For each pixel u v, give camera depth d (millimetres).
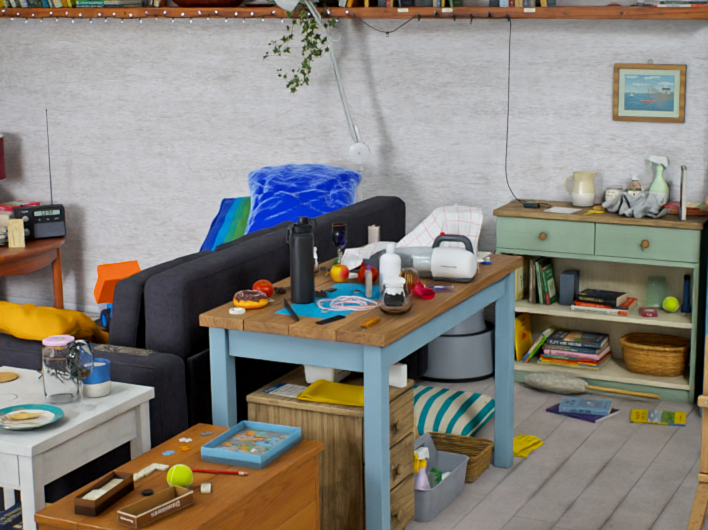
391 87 6242
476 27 6008
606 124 5836
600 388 5647
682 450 5051
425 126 6206
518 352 5934
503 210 5767
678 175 5742
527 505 4554
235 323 3981
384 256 4207
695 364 5546
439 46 6101
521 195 6067
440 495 4475
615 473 4831
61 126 7107
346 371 4275
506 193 6096
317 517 3884
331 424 4016
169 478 3482
